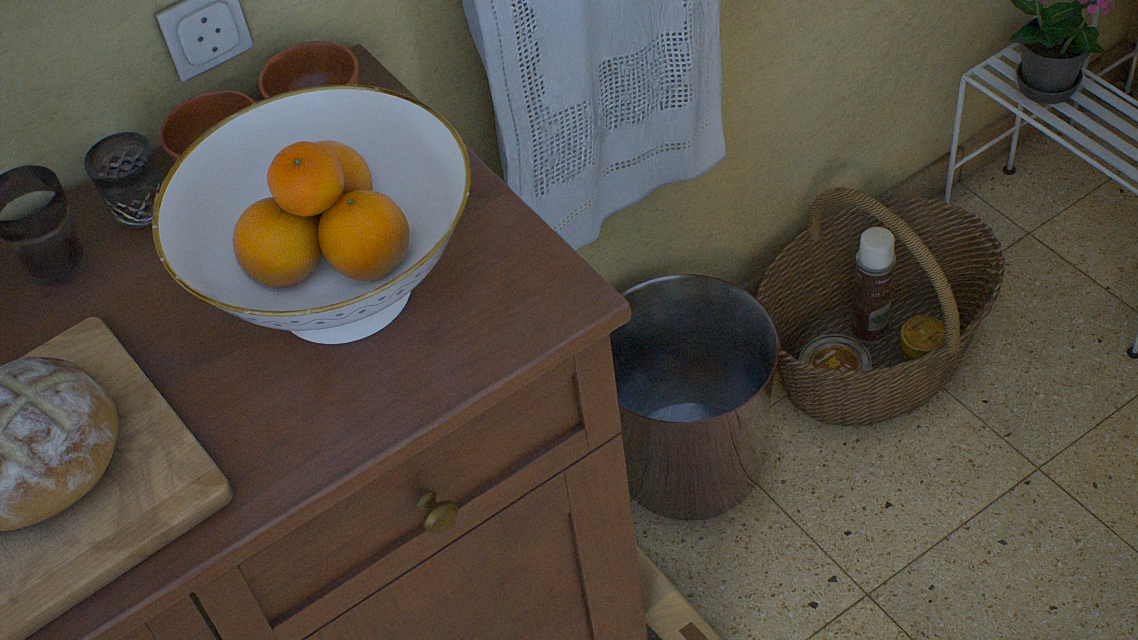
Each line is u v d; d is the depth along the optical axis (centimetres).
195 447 118.8
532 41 156.0
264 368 126.0
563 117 165.3
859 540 207.0
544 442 135.8
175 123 141.7
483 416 126.1
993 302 209.9
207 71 146.2
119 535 114.0
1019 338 226.6
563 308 126.6
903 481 212.4
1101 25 247.4
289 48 145.6
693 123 180.3
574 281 128.5
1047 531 204.6
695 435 192.5
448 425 121.3
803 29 199.5
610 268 206.8
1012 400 219.3
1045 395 219.3
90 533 114.5
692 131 181.2
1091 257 235.4
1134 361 221.5
